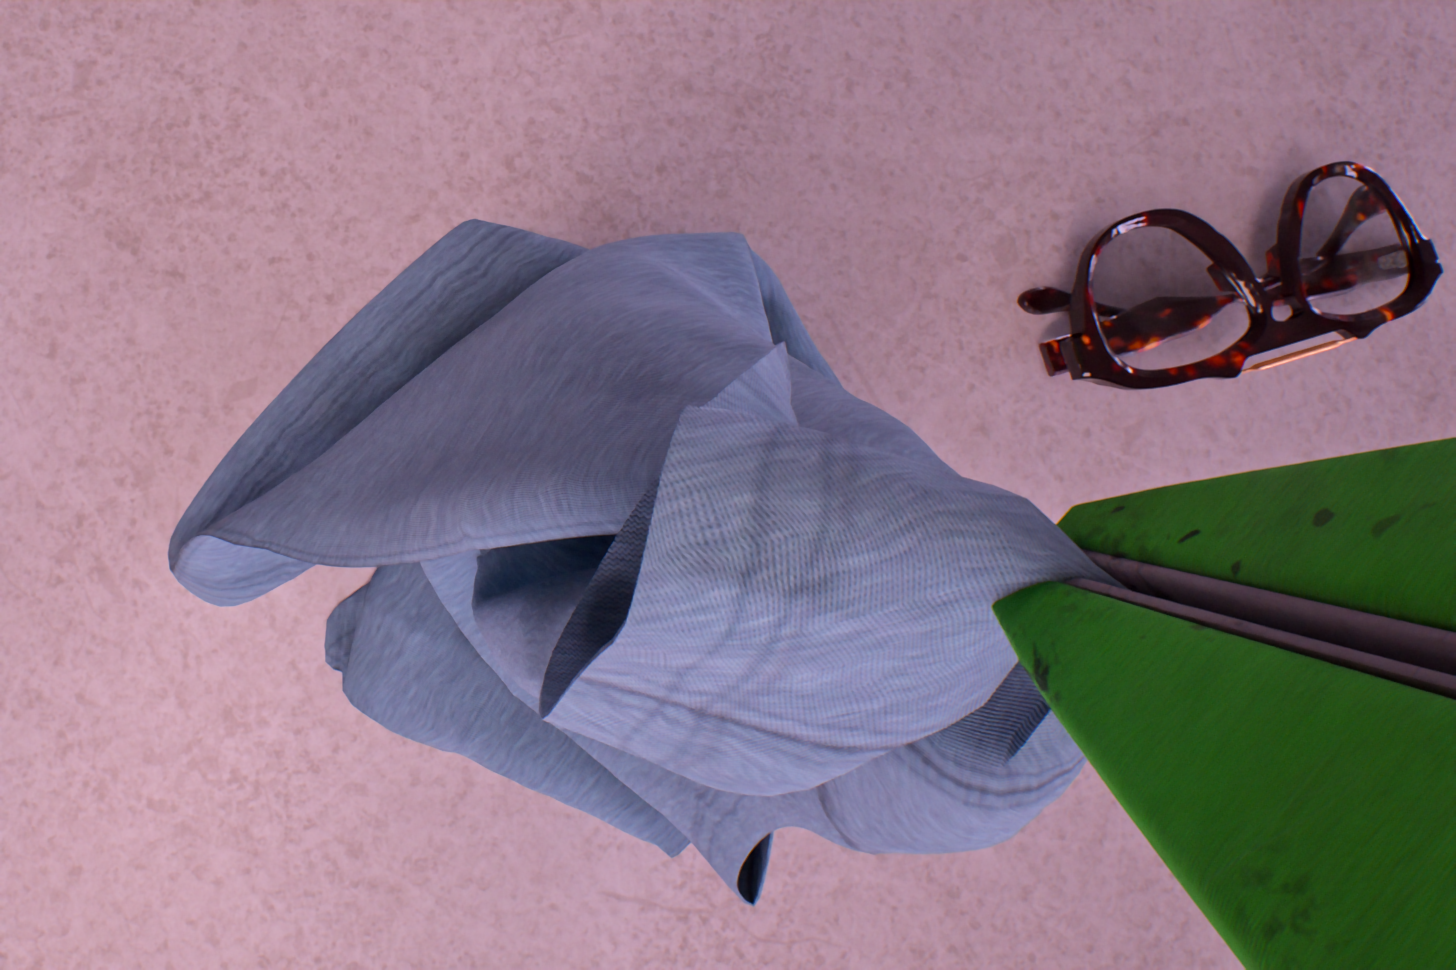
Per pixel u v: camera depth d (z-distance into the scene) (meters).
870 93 0.399
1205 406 0.386
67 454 0.362
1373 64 0.413
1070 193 0.396
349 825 0.347
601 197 0.386
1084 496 0.378
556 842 0.349
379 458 0.307
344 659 0.350
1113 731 0.083
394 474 0.291
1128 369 0.363
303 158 0.383
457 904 0.345
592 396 0.226
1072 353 0.366
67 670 0.350
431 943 0.342
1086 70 0.405
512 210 0.384
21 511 0.358
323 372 0.370
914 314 0.385
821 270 0.386
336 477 0.311
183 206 0.378
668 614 0.114
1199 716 0.078
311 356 0.371
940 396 0.381
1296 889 0.063
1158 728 0.080
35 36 0.385
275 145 0.383
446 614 0.350
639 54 0.396
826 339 0.382
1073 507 0.110
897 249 0.389
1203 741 0.076
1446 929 0.054
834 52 0.401
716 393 0.197
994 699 0.131
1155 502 0.100
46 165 0.378
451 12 0.395
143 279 0.373
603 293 0.283
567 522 0.203
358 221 0.380
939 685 0.119
